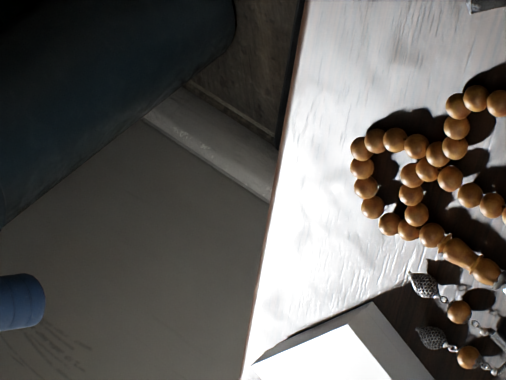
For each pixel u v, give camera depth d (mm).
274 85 1897
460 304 596
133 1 1754
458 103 526
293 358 674
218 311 1796
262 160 1951
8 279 409
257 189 1927
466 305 596
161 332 1765
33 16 1719
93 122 1703
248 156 1953
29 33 1690
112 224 1871
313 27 564
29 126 1632
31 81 1647
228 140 1968
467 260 572
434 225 579
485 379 622
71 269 1815
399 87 553
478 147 543
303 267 661
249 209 1914
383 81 556
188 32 1796
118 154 1953
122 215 1883
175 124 1980
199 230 1880
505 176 543
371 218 595
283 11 1802
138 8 1752
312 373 671
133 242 1855
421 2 519
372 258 625
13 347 1726
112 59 1714
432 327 620
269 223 660
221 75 1957
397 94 555
